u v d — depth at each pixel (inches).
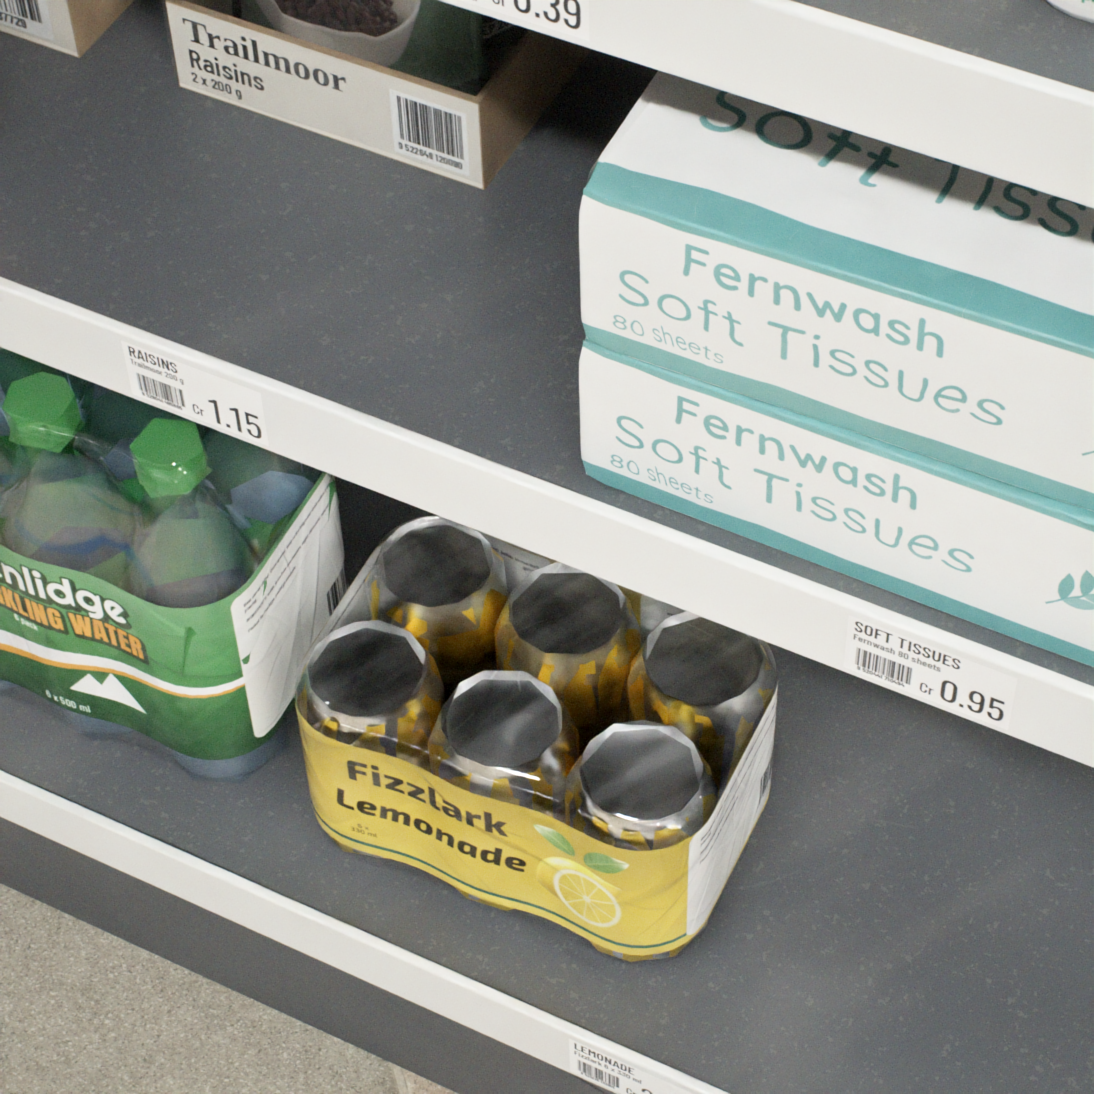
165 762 51.15
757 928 48.52
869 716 51.44
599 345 36.02
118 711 50.17
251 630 47.69
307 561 49.00
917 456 34.63
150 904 52.05
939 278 32.69
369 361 39.82
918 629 36.00
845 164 34.02
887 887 49.00
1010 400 33.07
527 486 37.82
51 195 42.26
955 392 33.40
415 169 42.44
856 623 36.44
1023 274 32.70
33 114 43.49
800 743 51.08
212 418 40.35
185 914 51.60
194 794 50.67
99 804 50.58
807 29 30.27
